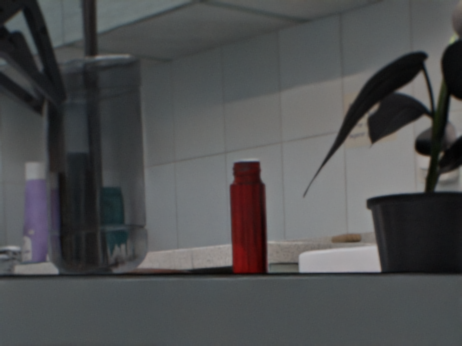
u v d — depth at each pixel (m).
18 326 0.319
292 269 1.975
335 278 0.400
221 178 2.951
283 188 2.792
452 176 2.399
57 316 0.327
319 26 2.682
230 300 0.369
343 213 2.655
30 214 3.019
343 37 2.631
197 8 2.550
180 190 3.071
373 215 1.125
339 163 2.657
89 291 0.334
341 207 2.659
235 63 2.894
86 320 0.334
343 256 1.840
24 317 0.320
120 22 2.681
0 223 3.416
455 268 1.103
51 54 0.909
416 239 1.092
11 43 0.894
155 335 0.350
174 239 3.098
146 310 0.348
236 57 2.890
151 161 3.154
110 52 2.947
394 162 2.540
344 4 2.560
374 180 2.584
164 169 3.115
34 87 0.969
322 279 0.396
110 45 2.870
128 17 2.659
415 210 1.087
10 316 0.318
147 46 2.895
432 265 1.094
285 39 2.764
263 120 2.831
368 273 0.413
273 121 2.806
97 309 0.336
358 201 2.621
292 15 2.640
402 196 1.086
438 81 2.444
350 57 2.618
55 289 0.327
